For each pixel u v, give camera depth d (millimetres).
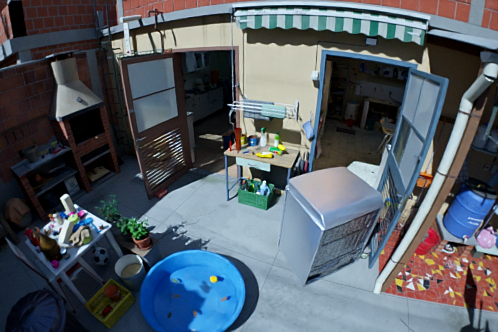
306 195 1862
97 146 3486
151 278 1997
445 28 1496
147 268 2155
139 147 2924
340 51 2197
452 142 1104
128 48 3251
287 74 2596
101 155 3604
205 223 2942
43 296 1168
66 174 3108
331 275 2180
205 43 2823
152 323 1556
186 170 4015
